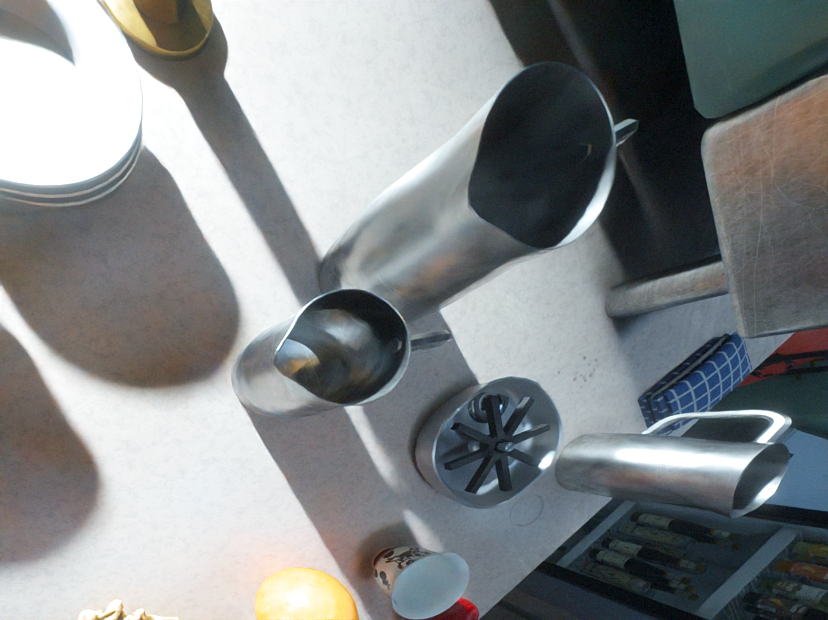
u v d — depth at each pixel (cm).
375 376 16.3
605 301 29.1
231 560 24.7
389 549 27.7
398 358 14.9
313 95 18.2
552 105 12.3
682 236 29.8
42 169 13.8
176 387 20.2
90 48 13.3
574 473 31.6
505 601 158.2
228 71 16.8
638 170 26.3
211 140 17.4
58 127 14.1
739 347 33.8
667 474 26.0
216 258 19.0
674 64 24.7
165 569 23.3
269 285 20.2
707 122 27.1
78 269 17.2
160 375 19.7
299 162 18.9
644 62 23.9
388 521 28.4
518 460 30.4
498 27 20.2
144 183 17.0
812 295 19.8
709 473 24.1
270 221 19.3
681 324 33.1
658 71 24.4
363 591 29.8
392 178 20.7
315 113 18.5
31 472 19.1
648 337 32.1
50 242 16.5
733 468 23.1
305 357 22.0
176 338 19.5
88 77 13.8
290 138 18.5
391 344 14.9
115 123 14.1
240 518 24.0
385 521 28.3
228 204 18.4
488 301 25.4
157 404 20.1
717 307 34.1
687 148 27.2
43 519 19.9
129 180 16.8
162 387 20.0
